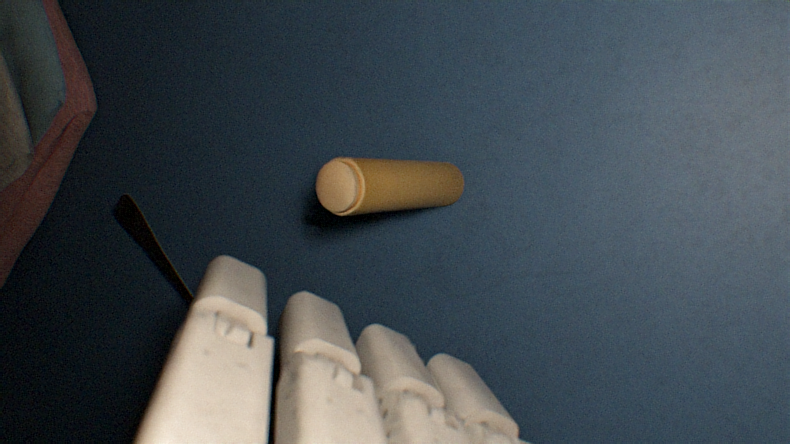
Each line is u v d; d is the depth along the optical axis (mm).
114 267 328
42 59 306
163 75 290
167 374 71
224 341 81
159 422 60
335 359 103
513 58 181
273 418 255
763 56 142
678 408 158
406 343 129
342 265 227
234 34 257
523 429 185
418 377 110
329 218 229
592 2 165
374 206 151
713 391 152
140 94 303
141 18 300
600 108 166
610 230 166
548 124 175
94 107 319
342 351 103
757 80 143
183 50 280
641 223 161
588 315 171
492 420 114
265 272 253
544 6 174
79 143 341
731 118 146
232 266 115
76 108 313
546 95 175
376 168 150
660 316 159
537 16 175
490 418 114
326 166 146
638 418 164
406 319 210
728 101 147
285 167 242
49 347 386
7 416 439
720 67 147
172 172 290
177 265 292
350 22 218
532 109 178
